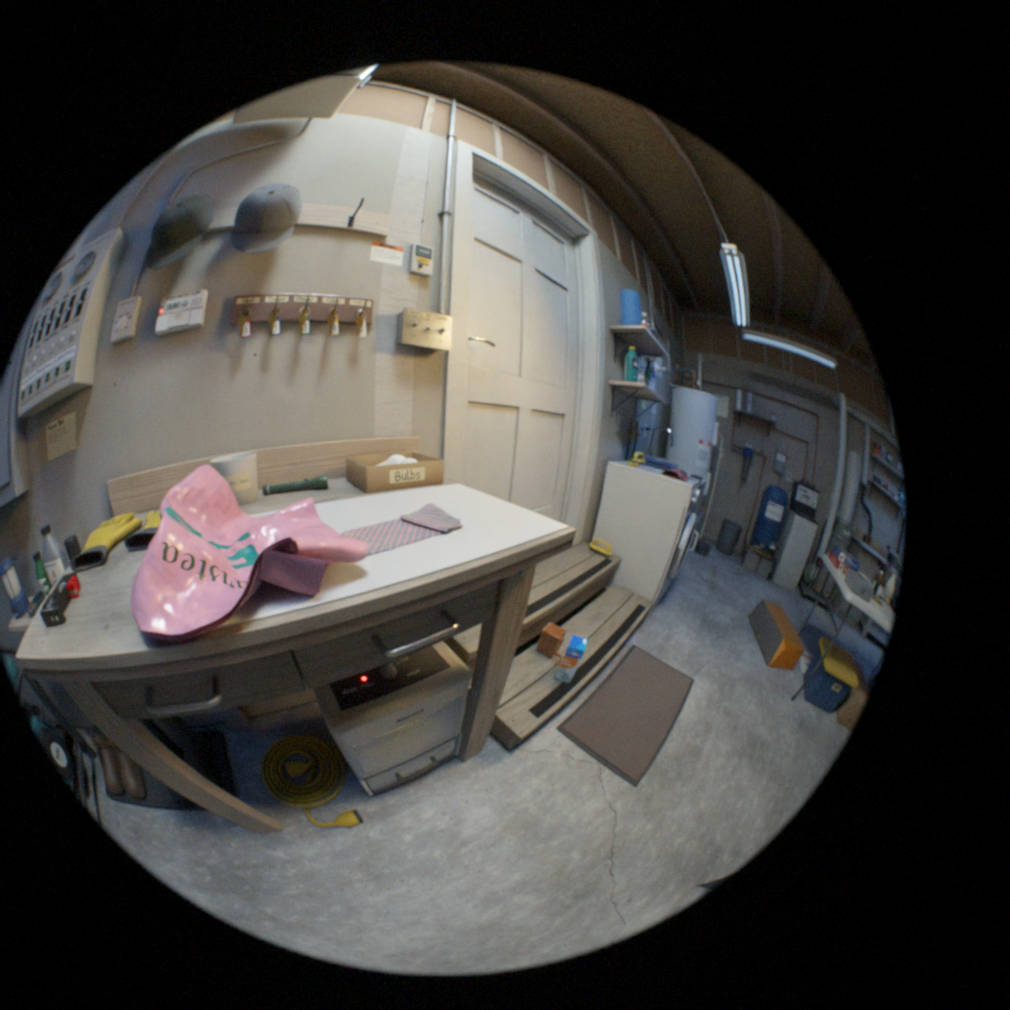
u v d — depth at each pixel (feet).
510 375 3.714
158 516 1.169
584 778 2.104
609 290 3.896
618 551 5.157
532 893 0.772
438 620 1.351
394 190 1.541
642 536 4.665
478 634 3.174
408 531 1.367
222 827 0.982
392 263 1.981
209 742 1.991
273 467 2.077
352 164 1.133
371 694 1.647
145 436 1.357
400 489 2.134
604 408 4.750
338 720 1.418
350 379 2.255
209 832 0.813
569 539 1.509
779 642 2.474
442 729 2.011
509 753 2.606
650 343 4.221
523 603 1.768
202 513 1.019
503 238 2.783
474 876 1.089
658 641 4.164
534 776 2.260
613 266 3.781
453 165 1.573
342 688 1.661
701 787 1.287
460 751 2.476
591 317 3.952
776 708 1.597
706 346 6.878
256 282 1.438
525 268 3.179
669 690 3.025
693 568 6.682
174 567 0.615
